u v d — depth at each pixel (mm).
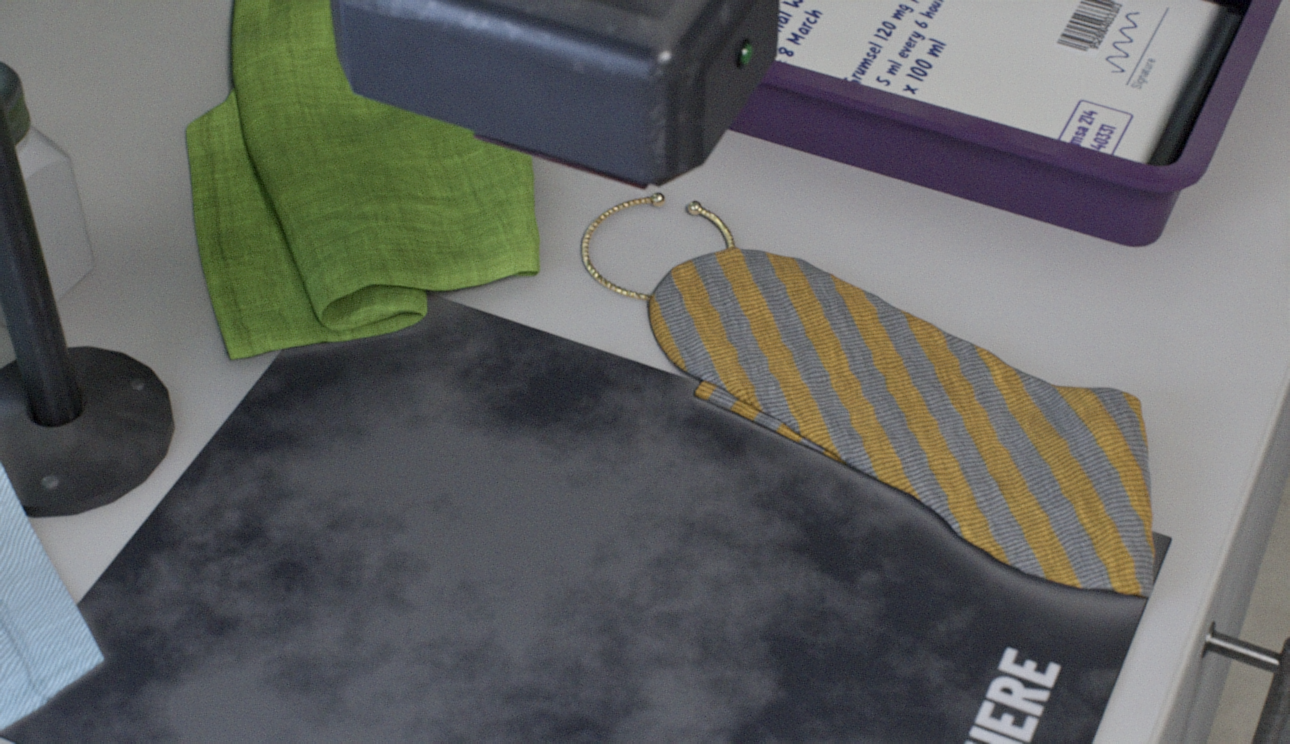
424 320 875
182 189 930
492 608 778
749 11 567
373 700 751
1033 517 795
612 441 831
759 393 840
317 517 806
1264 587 1956
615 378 854
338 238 880
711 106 562
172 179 935
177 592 782
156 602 779
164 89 975
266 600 780
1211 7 1002
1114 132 943
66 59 989
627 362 859
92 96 972
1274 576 1964
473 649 766
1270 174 938
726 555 794
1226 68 915
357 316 865
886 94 903
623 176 584
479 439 832
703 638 769
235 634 770
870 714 748
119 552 795
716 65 556
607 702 751
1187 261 902
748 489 815
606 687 755
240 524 804
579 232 913
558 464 824
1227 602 971
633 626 773
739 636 770
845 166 941
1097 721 746
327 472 821
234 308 878
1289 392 857
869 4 1004
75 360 850
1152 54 979
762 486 816
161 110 965
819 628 772
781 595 782
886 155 928
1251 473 826
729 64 565
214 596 781
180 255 903
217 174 934
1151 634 773
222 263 896
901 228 915
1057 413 828
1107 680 757
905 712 748
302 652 765
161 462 827
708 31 555
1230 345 869
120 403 832
